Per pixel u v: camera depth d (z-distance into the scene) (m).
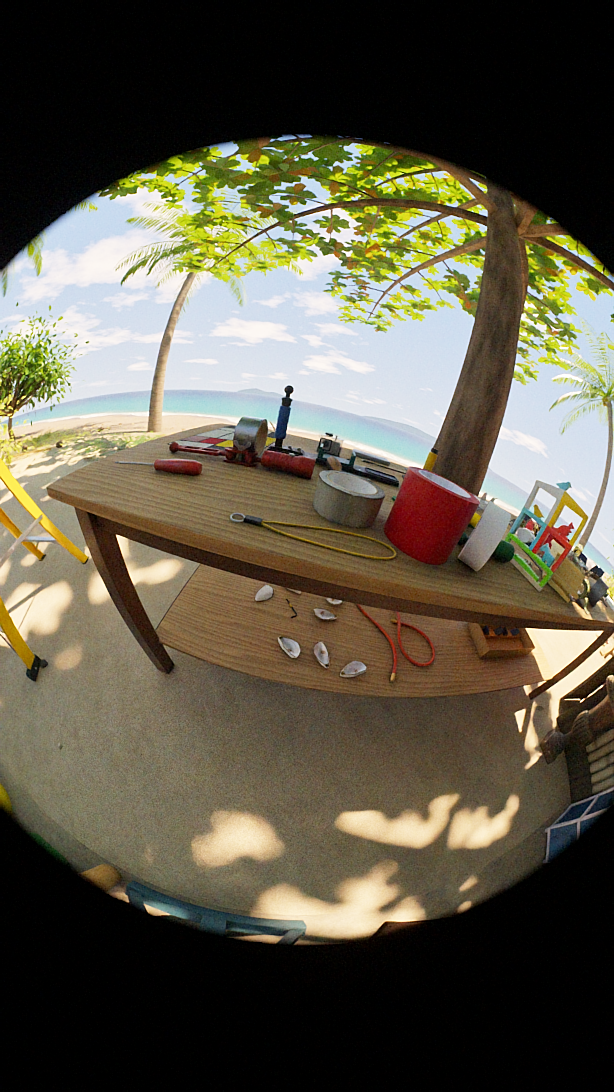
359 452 0.764
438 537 0.254
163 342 3.410
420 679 0.690
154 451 0.434
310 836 0.294
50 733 0.249
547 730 0.500
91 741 0.341
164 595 1.008
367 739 0.644
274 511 0.304
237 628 0.751
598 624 0.250
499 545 0.326
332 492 0.296
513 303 0.504
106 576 0.382
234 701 0.698
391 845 0.237
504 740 0.551
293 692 0.784
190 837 0.205
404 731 0.674
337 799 0.429
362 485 0.358
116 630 0.759
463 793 0.375
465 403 1.141
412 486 0.261
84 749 0.298
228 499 0.306
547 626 0.328
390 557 0.266
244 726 0.625
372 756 0.582
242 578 0.956
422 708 0.766
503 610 0.242
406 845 0.223
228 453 0.426
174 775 0.391
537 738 0.485
